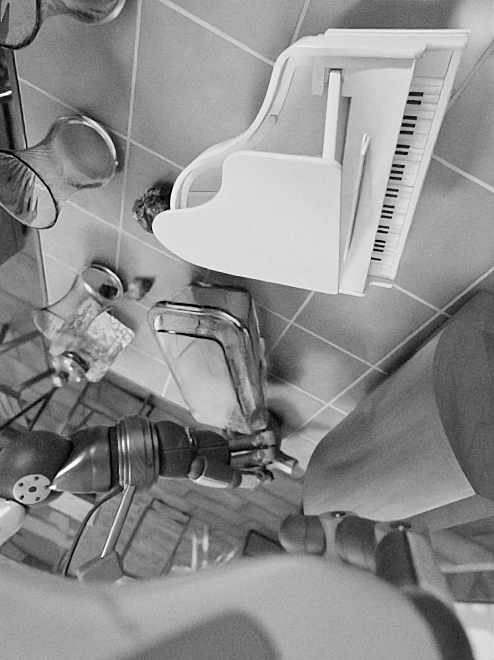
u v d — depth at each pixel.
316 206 0.145
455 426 0.204
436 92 0.162
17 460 0.266
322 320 0.369
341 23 0.208
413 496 0.220
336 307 0.352
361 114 0.161
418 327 0.335
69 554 0.258
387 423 0.253
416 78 0.161
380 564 0.081
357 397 0.435
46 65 0.284
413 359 0.269
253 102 0.252
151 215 0.313
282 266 0.216
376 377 0.400
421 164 0.183
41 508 2.245
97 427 0.306
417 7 0.194
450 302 0.306
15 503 0.264
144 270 0.408
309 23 0.213
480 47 0.196
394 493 0.235
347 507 0.284
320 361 0.413
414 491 0.219
